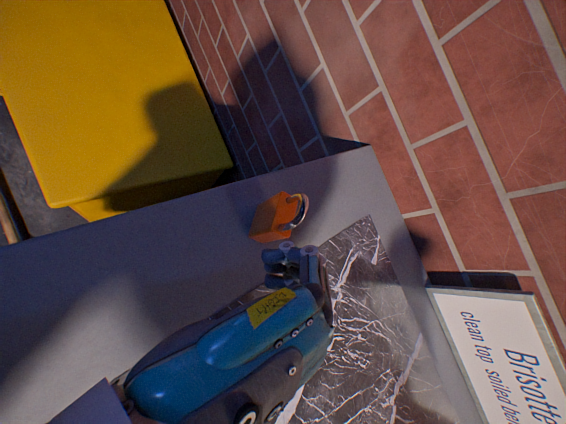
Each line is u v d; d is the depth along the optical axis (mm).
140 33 658
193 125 679
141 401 52
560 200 233
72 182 488
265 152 620
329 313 83
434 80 281
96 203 567
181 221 175
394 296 300
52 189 467
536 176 240
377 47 319
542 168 235
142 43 653
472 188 287
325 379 210
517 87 231
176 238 170
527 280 274
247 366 62
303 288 76
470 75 255
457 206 306
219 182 961
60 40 541
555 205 236
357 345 243
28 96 482
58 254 133
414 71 294
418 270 351
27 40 505
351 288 259
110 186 524
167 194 755
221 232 191
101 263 142
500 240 282
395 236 339
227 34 581
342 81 377
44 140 479
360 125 377
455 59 260
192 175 645
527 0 209
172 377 55
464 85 261
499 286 298
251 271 197
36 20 524
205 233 183
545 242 251
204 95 730
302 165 266
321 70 401
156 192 684
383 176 363
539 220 249
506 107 241
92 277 138
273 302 70
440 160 304
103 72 576
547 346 254
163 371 56
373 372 246
